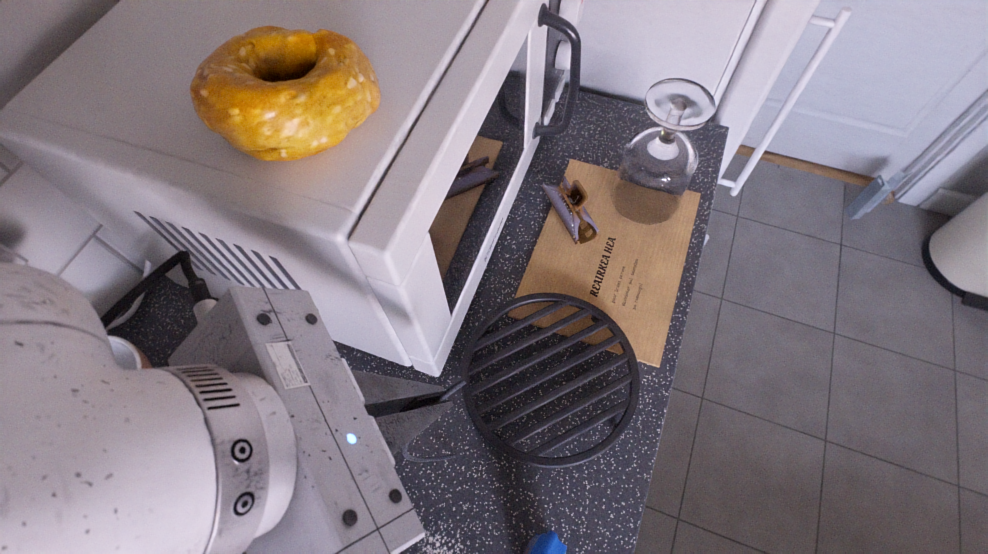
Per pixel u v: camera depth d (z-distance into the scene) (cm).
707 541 124.0
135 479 14.3
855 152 168.1
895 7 128.9
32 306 15.6
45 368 14.5
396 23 39.6
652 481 131.1
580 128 68.7
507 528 45.9
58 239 49.0
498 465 48.5
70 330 16.1
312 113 30.6
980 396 137.8
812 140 170.4
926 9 126.6
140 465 14.6
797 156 178.0
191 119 35.5
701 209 61.6
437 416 31.2
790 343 147.3
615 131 68.2
